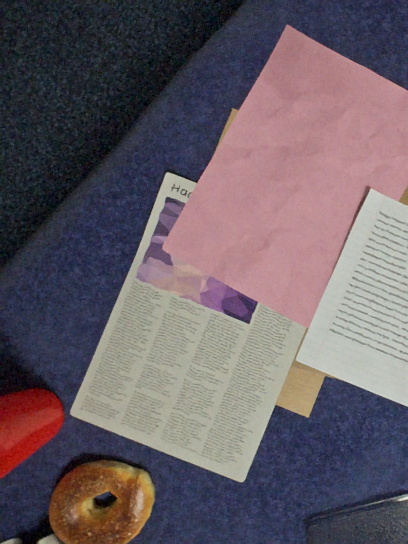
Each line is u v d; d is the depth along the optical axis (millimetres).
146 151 477
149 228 469
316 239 467
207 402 466
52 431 440
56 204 1120
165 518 463
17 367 466
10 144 1125
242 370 463
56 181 1122
